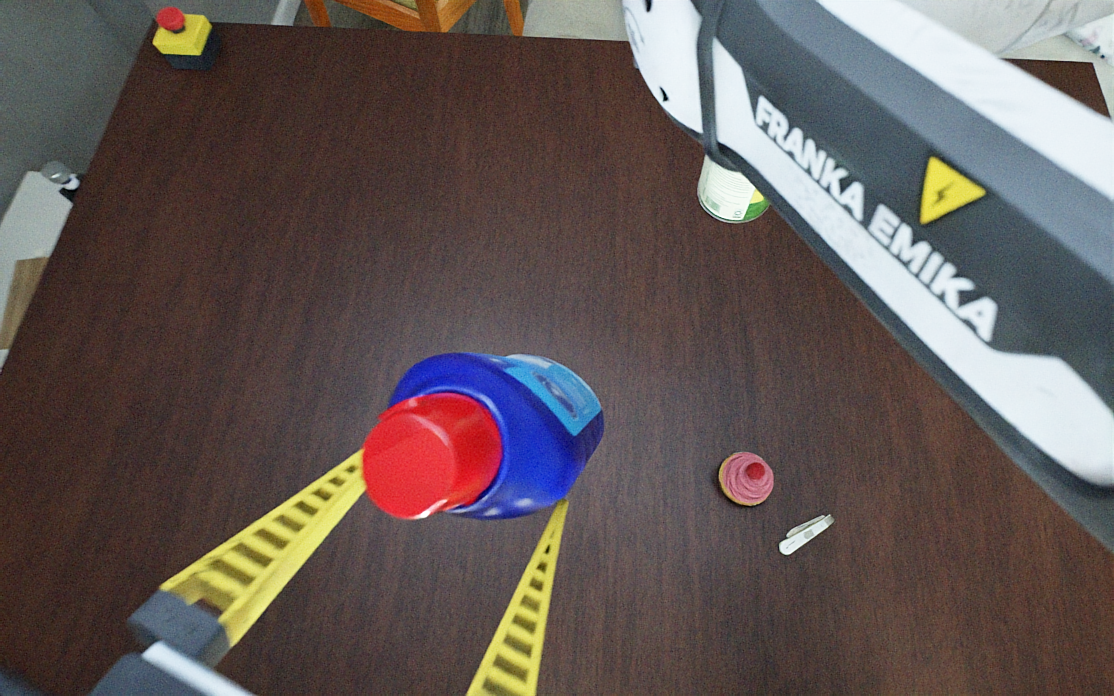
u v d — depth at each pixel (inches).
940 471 28.52
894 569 26.96
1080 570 26.86
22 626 26.51
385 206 34.35
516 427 8.23
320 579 27.08
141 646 26.17
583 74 37.78
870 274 5.41
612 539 27.57
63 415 30.03
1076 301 3.48
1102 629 25.98
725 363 30.63
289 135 36.29
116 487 28.69
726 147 7.21
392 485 6.77
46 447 29.44
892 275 5.03
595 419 13.28
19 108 51.06
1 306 46.33
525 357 13.57
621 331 31.35
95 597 26.92
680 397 30.00
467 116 36.66
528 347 31.08
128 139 36.32
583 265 32.80
